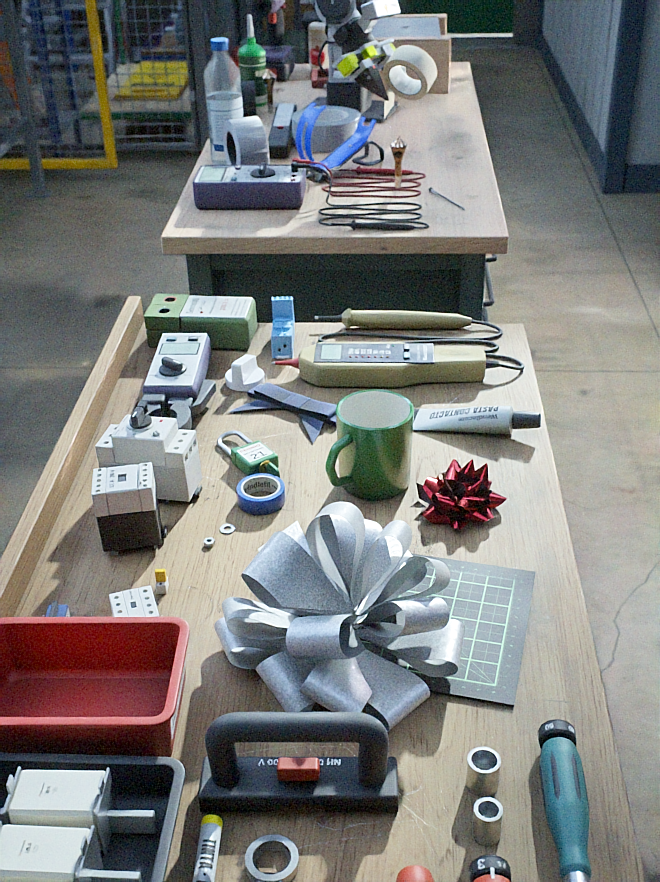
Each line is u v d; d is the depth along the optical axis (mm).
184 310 1429
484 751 819
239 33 5148
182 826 801
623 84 3920
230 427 1272
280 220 1719
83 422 1219
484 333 1459
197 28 4131
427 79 1741
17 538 1035
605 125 4174
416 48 1738
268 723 773
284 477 1182
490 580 1022
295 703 862
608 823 794
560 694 903
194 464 1142
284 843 776
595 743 858
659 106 3981
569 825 760
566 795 778
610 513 2433
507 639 954
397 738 867
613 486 2520
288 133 2024
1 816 784
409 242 1656
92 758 806
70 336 3238
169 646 914
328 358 1339
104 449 1121
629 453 2635
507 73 5697
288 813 808
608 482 2534
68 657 923
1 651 916
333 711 850
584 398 2861
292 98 2318
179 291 3490
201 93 4265
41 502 1084
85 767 806
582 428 2736
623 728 1903
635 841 781
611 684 1992
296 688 868
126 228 3965
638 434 2706
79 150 4433
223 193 1744
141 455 1115
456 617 980
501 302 3364
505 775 833
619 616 2146
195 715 893
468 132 2085
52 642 915
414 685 879
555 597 1005
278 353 1408
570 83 5048
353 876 762
